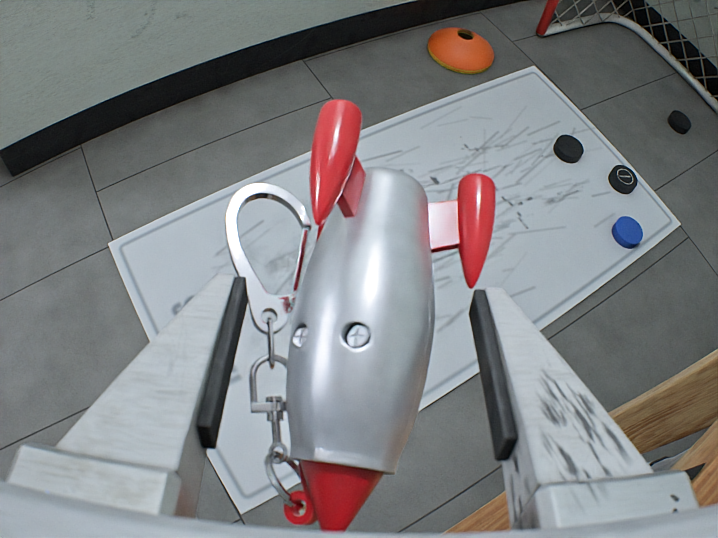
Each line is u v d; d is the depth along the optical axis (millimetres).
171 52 1152
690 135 1457
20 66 931
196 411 71
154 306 1028
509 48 1525
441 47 1438
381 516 892
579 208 1254
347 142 88
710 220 1302
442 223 102
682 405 551
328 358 81
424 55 1461
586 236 1217
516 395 75
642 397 637
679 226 1276
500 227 1201
